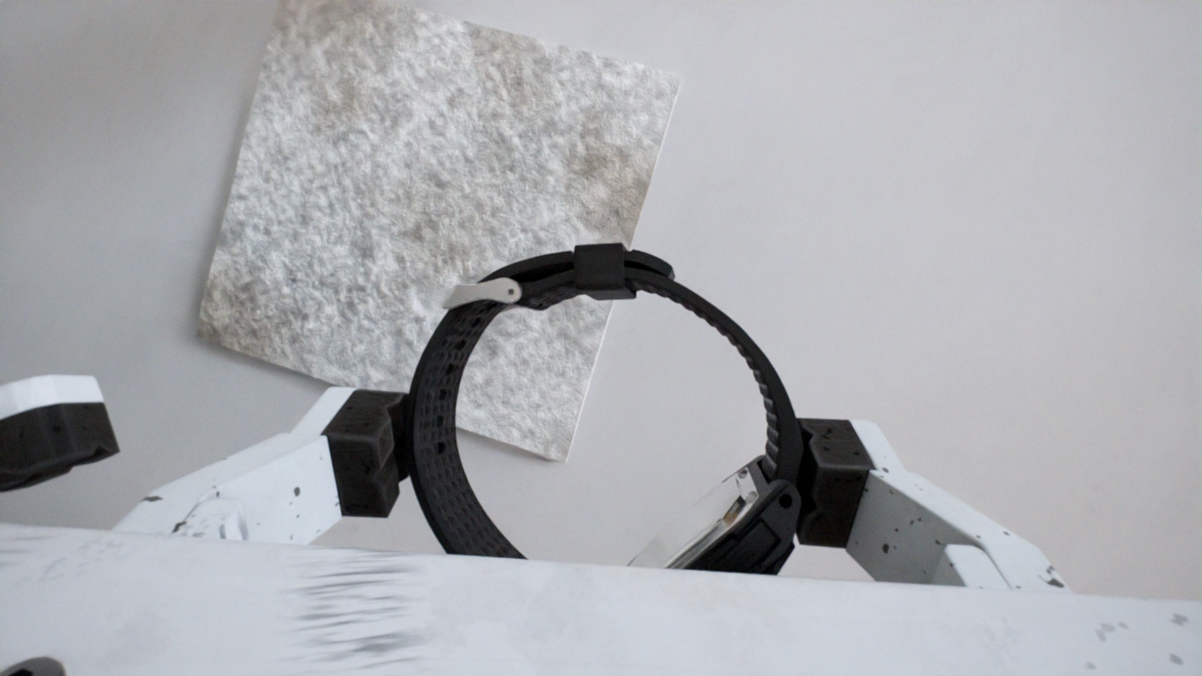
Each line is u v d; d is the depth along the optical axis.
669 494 0.352
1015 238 0.321
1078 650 0.060
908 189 0.327
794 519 0.096
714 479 0.348
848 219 0.332
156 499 0.083
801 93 0.332
